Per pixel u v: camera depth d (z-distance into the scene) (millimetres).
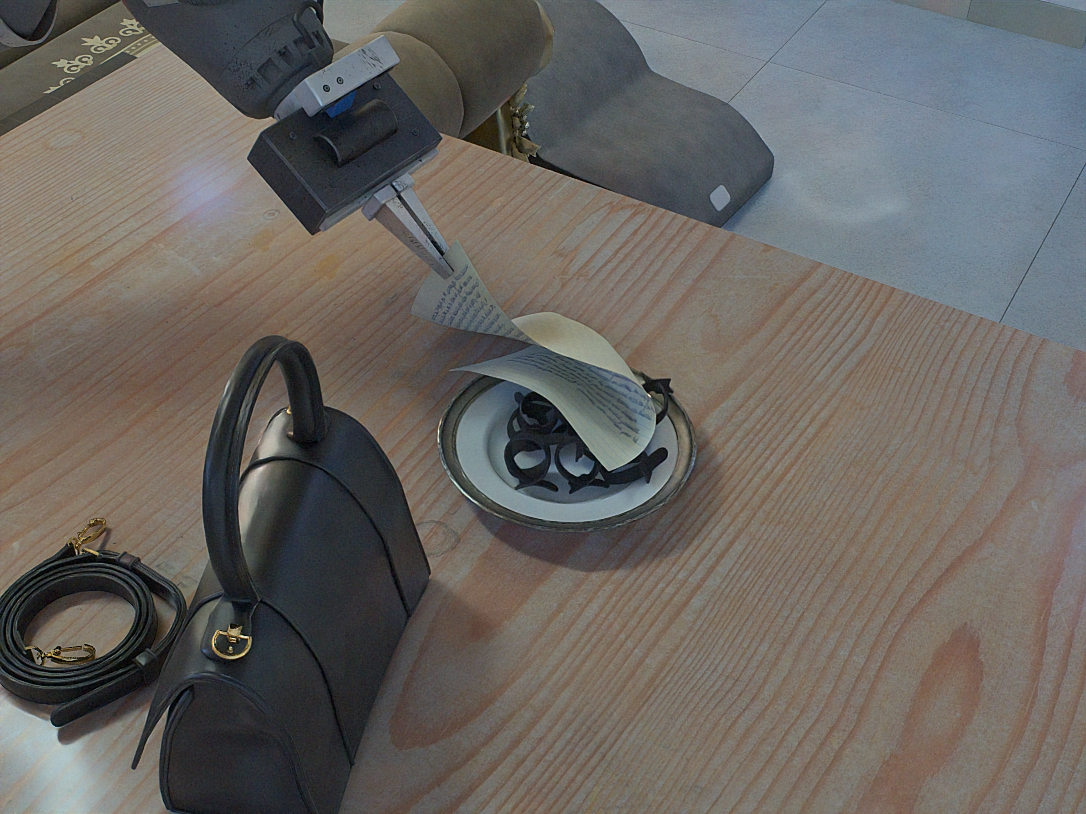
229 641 818
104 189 1473
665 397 1180
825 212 2977
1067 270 2841
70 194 1465
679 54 3487
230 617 831
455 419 1181
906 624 1061
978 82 3416
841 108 3307
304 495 914
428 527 1123
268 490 917
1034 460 1200
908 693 1013
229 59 1113
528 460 1172
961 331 1330
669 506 1147
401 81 2003
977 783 958
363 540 947
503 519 1090
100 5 2598
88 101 1607
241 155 1530
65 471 1160
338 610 902
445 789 944
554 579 1085
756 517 1141
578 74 2926
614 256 1407
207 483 779
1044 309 2742
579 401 1159
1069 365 1296
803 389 1262
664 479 1135
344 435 969
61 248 1393
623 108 2968
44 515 1122
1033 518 1148
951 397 1258
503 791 944
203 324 1309
